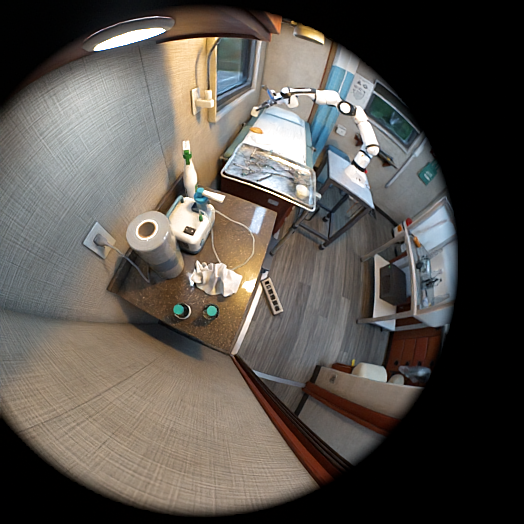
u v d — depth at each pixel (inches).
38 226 8.64
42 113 4.39
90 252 15.72
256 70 30.01
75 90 5.28
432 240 20.91
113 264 20.55
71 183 10.19
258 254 24.00
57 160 7.86
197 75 15.19
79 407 4.94
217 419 9.99
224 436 7.63
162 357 21.37
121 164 14.59
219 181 53.99
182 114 18.73
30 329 7.66
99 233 15.72
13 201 5.75
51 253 10.73
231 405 13.51
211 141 32.84
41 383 4.42
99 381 8.46
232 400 14.93
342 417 19.53
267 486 2.49
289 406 39.95
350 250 60.28
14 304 7.44
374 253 48.66
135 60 6.97
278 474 3.39
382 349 41.37
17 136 3.75
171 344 31.51
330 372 35.76
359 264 57.59
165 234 14.37
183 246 22.65
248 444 6.88
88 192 12.41
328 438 17.78
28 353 5.49
